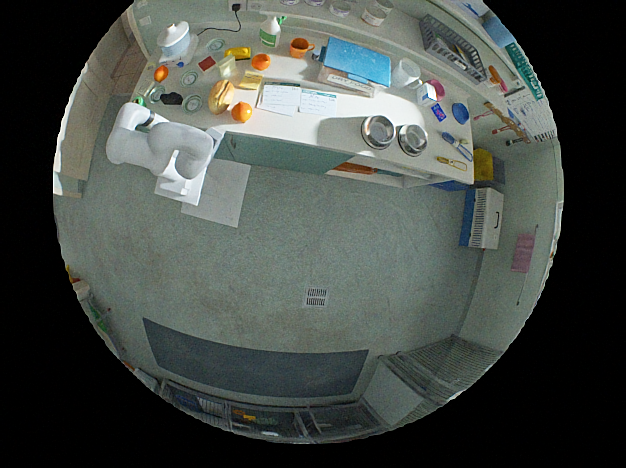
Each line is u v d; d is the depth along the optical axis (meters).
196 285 1.626
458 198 2.137
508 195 1.819
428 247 2.019
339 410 1.416
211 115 0.883
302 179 1.849
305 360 1.720
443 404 0.499
